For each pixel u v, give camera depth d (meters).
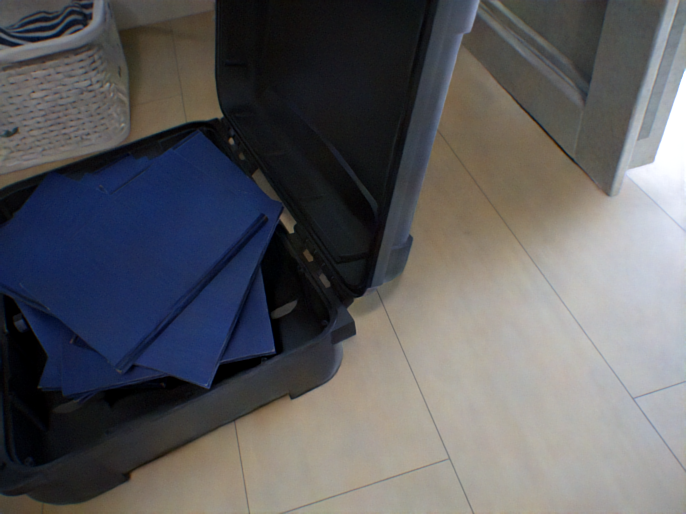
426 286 0.696
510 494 0.518
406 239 0.530
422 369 0.617
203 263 0.534
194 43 1.226
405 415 0.582
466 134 0.900
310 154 0.697
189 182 0.572
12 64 0.830
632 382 0.581
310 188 0.679
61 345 0.531
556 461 0.534
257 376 0.537
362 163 0.597
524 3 0.898
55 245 0.563
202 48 1.205
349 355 0.639
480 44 1.003
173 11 1.317
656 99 0.692
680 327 0.619
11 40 0.945
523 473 0.530
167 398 0.621
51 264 0.533
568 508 0.505
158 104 1.065
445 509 0.515
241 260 0.544
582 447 0.541
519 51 0.882
